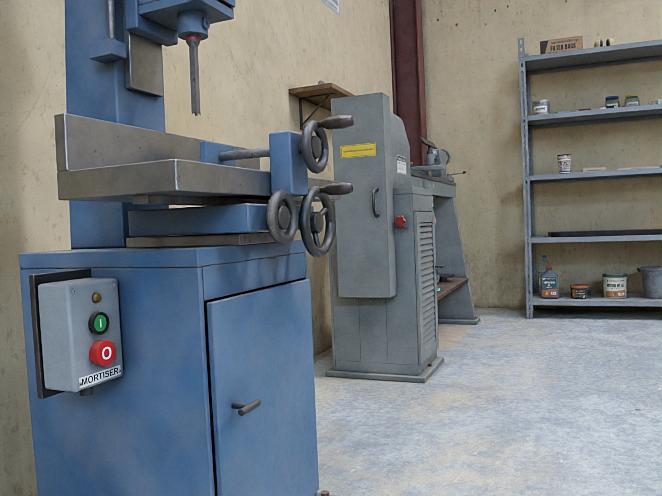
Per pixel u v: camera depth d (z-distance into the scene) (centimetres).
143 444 96.9
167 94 185.1
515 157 402.1
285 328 114.1
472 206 415.9
